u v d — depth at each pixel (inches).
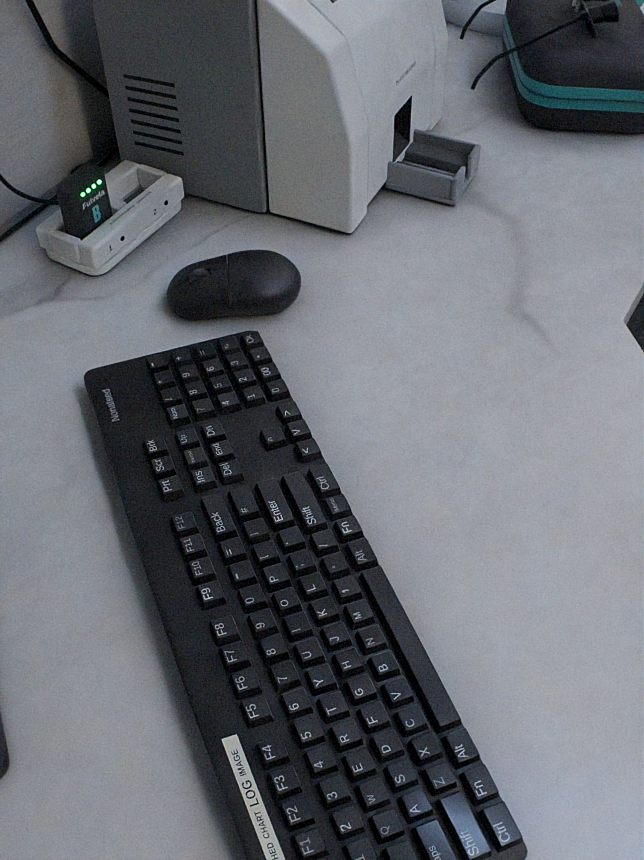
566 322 29.50
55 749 20.57
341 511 23.83
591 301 30.15
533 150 36.22
